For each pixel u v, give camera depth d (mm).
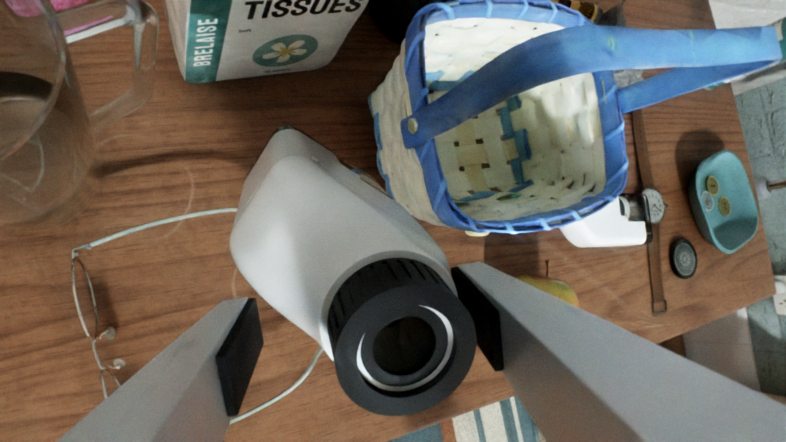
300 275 109
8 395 285
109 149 329
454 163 440
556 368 68
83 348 306
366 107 414
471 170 445
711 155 607
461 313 94
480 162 450
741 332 1526
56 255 307
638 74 510
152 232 333
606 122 384
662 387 56
